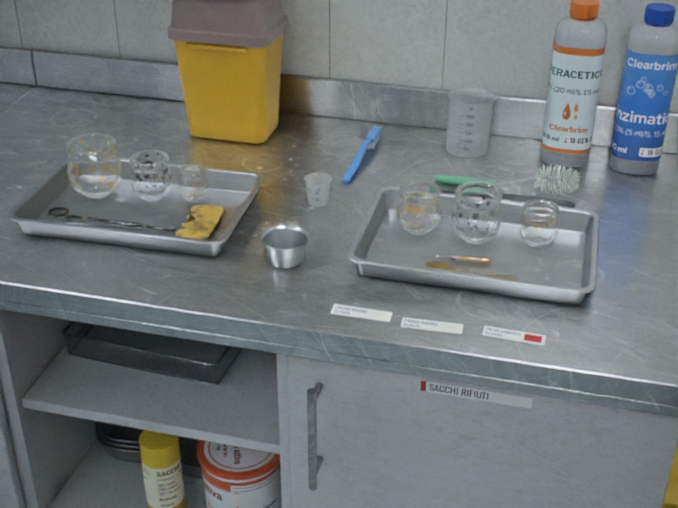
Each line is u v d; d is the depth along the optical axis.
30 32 1.845
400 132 1.709
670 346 1.181
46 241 1.385
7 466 1.533
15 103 1.810
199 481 1.682
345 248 1.372
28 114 1.767
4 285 1.294
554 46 1.515
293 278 1.306
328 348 1.213
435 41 1.660
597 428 1.217
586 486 1.268
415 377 1.247
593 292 1.280
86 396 1.500
